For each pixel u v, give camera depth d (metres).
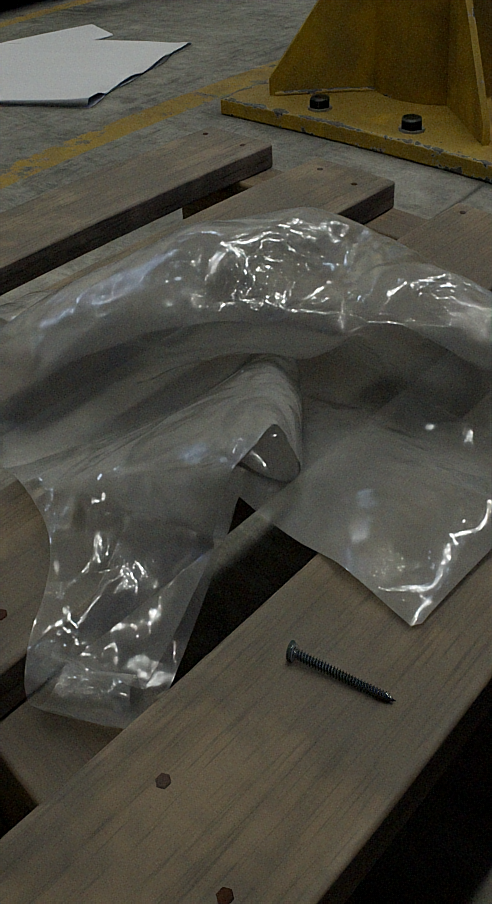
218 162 0.795
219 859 0.271
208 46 1.876
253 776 0.295
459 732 0.313
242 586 0.574
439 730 0.304
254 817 0.282
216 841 0.276
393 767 0.294
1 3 2.674
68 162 1.290
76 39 2.036
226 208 0.702
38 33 2.172
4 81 1.725
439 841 0.422
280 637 0.344
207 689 0.326
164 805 0.288
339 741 0.304
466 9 1.195
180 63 1.760
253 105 1.383
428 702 0.314
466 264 0.599
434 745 0.300
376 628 0.344
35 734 0.340
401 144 1.208
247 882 0.265
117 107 1.518
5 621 0.358
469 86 1.213
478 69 1.180
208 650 0.532
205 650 0.532
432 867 0.412
